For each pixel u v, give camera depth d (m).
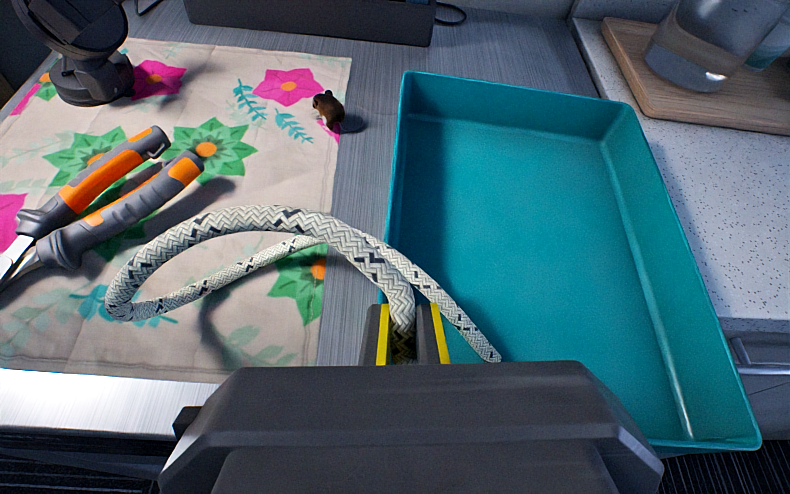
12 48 0.628
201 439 0.086
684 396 0.266
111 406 0.231
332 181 0.345
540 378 0.100
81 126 0.348
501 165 0.375
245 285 0.283
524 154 0.387
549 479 0.077
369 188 0.347
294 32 0.462
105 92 0.351
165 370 0.245
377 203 0.338
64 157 0.327
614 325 0.295
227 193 0.326
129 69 0.374
